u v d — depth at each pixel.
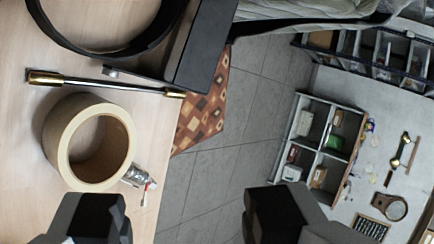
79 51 0.203
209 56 0.332
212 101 0.894
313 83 3.429
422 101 2.645
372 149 3.012
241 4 0.464
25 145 0.216
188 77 0.312
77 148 0.272
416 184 2.666
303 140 3.367
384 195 2.857
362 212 3.046
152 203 0.410
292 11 0.487
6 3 0.159
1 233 0.201
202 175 1.993
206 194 2.130
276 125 2.911
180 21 0.343
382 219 2.888
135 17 0.284
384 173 2.914
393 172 2.849
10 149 0.202
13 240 0.215
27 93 0.206
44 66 0.213
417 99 2.683
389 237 2.809
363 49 3.054
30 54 0.197
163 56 0.340
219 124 0.991
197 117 0.856
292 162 3.244
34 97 0.213
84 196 0.056
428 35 1.753
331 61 3.296
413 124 2.716
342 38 2.315
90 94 0.255
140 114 0.339
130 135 0.273
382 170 2.931
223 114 0.986
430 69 2.476
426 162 2.605
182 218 1.948
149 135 0.363
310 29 0.666
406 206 2.642
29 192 0.229
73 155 0.270
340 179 3.217
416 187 2.663
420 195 2.624
